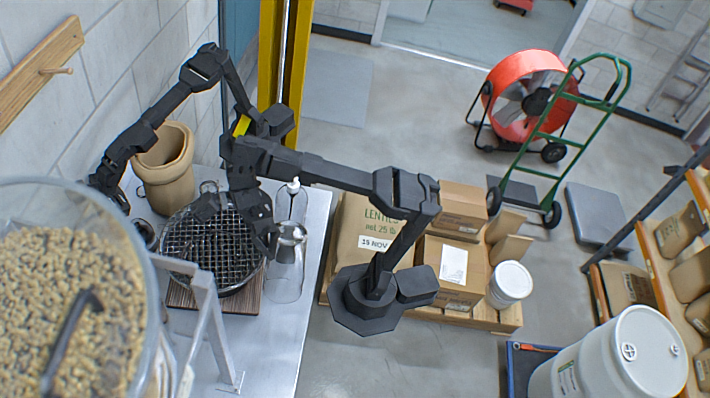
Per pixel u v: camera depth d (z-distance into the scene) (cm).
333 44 350.9
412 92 325.3
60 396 28.2
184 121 164.5
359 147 277.3
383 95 316.5
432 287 111.0
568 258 248.7
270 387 93.9
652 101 341.6
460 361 198.2
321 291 198.1
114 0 92.4
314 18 346.6
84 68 88.3
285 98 183.9
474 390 189.8
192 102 168.5
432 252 193.2
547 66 244.0
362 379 186.2
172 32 131.8
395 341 200.1
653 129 370.3
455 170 279.1
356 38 356.5
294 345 101.2
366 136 284.9
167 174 101.1
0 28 58.7
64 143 87.5
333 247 210.3
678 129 366.7
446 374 193.1
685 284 167.0
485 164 288.1
